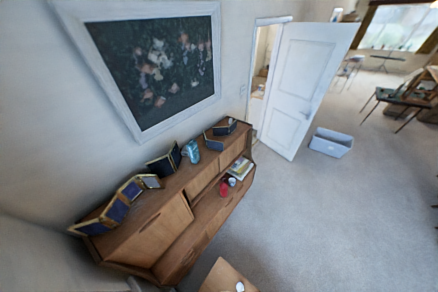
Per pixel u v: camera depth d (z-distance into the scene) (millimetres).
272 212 1989
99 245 695
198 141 1238
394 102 2813
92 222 637
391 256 1594
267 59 6066
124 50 617
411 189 2161
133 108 756
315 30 1516
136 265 898
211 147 1151
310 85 1789
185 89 964
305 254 1635
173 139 1103
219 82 1169
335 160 2625
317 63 1628
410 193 2116
